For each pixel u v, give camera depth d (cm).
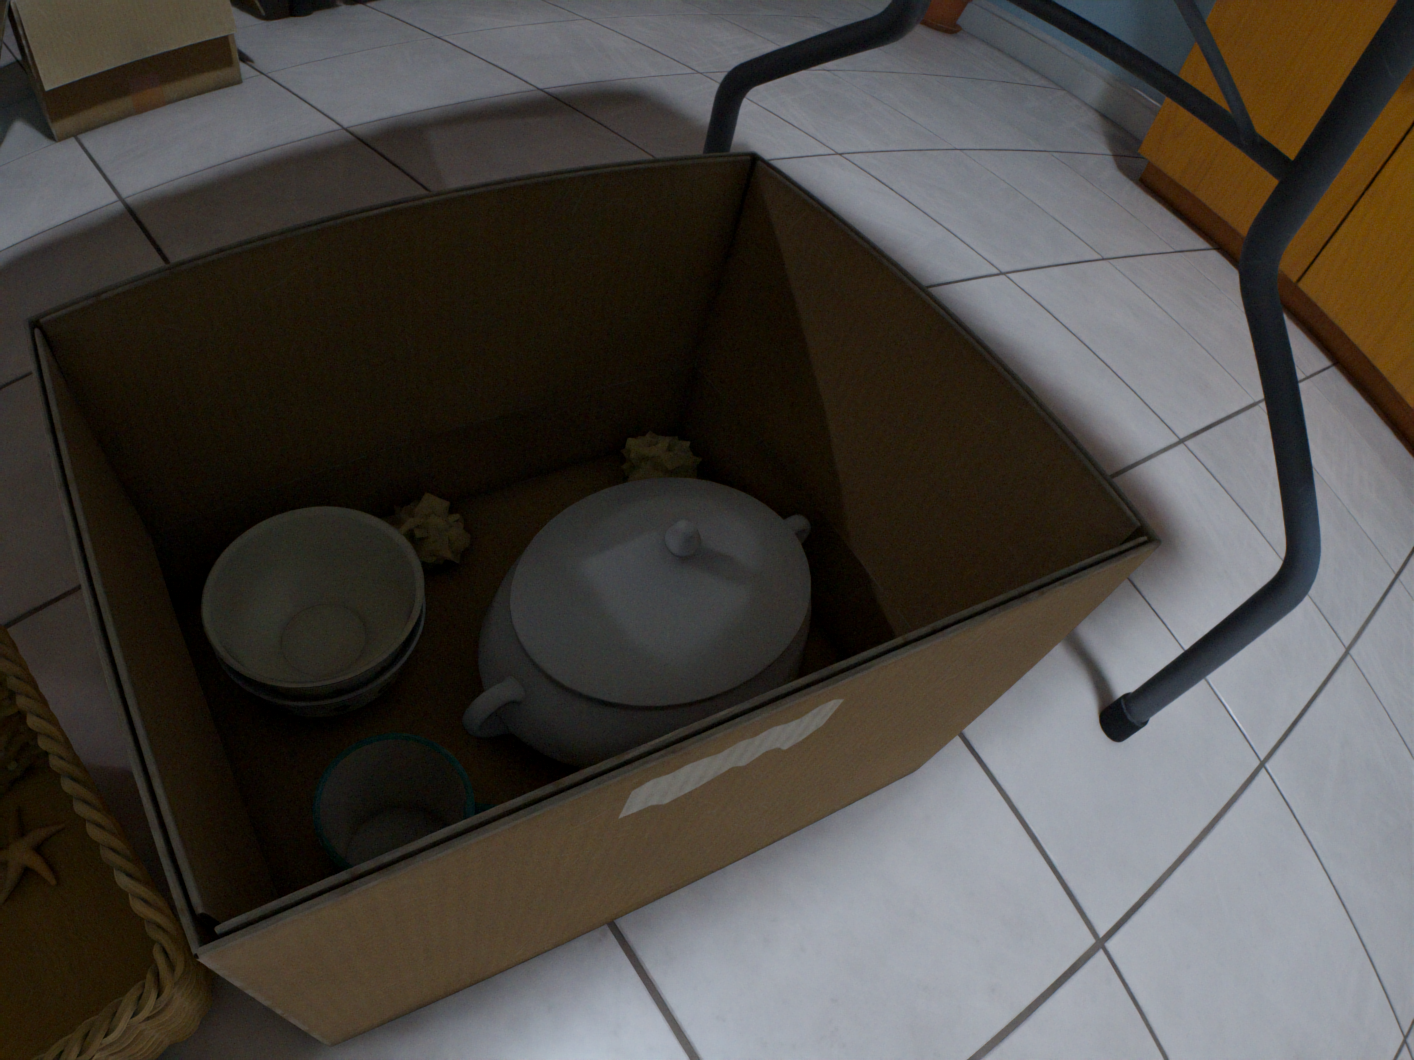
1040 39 109.9
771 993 47.7
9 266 76.0
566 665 43.2
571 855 29.7
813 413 45.5
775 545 45.1
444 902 27.9
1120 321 75.0
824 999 47.5
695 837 36.7
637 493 46.5
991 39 120.2
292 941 24.6
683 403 58.9
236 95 91.2
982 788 52.2
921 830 51.2
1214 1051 45.0
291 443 47.0
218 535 52.6
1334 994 45.8
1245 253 26.1
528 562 45.6
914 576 43.8
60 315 33.1
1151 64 23.6
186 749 31.1
